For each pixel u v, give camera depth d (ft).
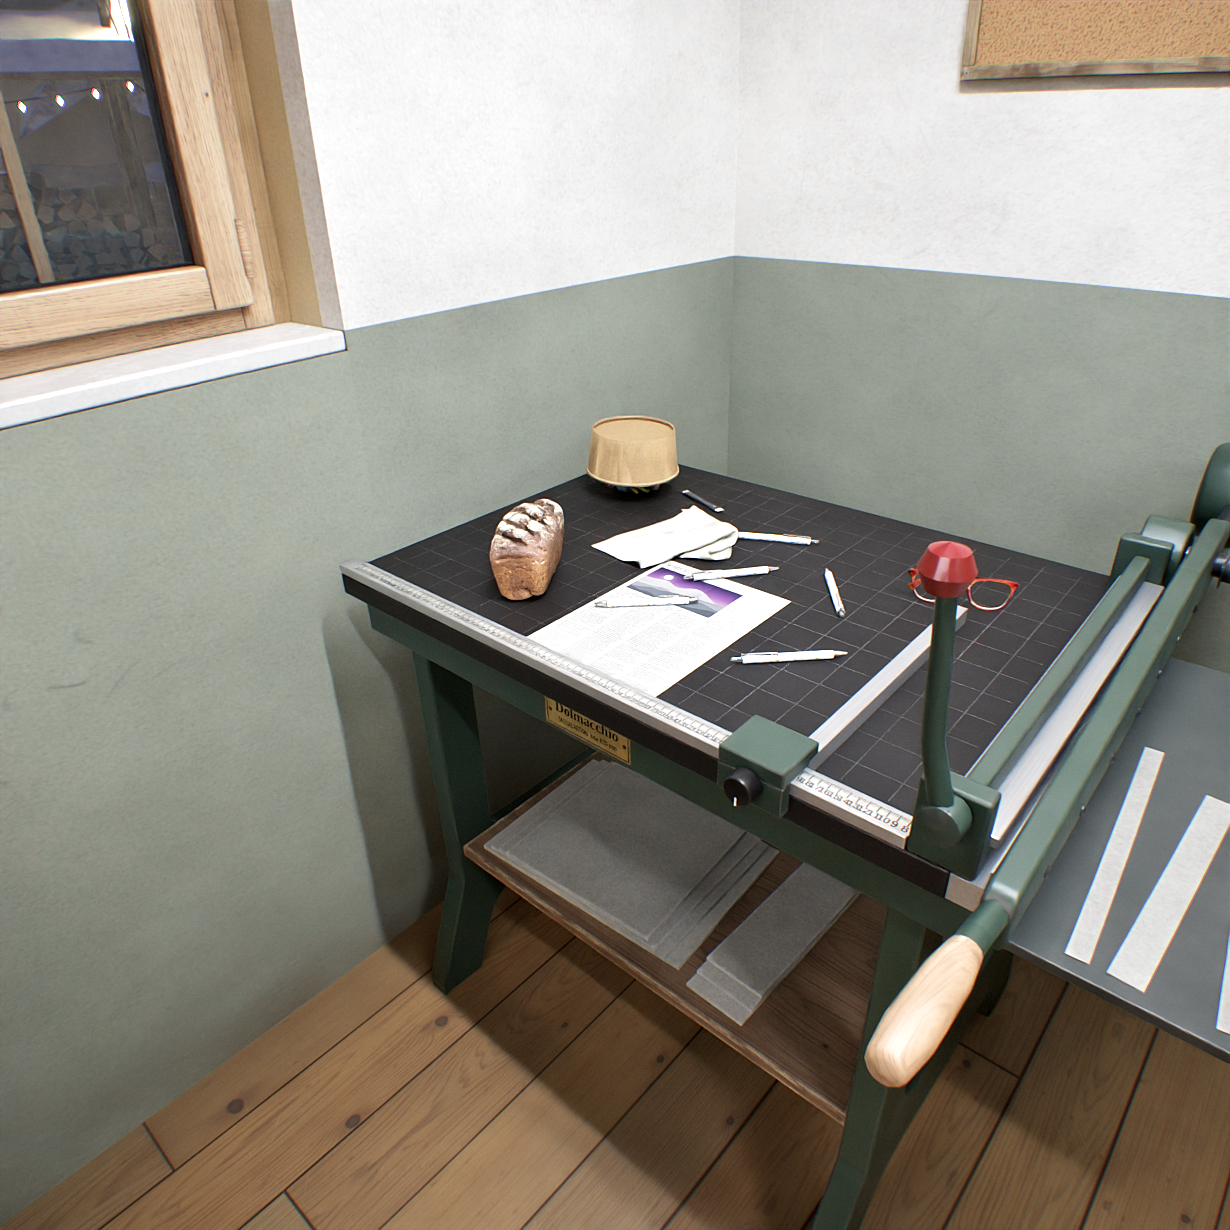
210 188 3.816
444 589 3.973
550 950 5.583
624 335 5.604
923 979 1.782
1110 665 3.042
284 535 4.204
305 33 3.530
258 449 3.966
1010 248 4.964
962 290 5.242
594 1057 4.907
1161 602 3.072
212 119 3.728
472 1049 4.971
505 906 5.920
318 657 4.576
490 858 4.883
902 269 5.439
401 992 5.327
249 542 4.075
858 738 2.906
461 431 4.837
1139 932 2.392
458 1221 4.140
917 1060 1.637
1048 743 2.669
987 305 5.177
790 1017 3.930
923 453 5.828
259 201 4.082
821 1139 4.442
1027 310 5.035
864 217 5.471
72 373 3.535
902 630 3.522
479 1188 4.278
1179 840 2.707
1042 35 4.404
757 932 4.294
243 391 3.827
